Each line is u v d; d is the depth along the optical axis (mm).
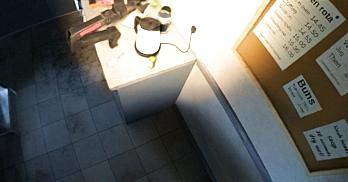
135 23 1018
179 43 1187
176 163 1703
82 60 2033
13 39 2002
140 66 1055
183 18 1113
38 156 1479
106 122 1766
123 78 1002
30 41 2033
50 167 1463
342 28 347
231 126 1074
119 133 1741
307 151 583
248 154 994
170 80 1274
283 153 725
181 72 1237
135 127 1796
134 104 1364
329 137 478
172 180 1623
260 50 663
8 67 1813
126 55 1074
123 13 893
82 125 1706
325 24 388
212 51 986
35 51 1979
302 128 584
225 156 1274
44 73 1872
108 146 1665
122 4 831
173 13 1205
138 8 919
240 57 777
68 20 2287
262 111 783
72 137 1634
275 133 743
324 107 475
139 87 1135
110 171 1565
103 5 1252
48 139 1573
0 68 1785
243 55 764
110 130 1738
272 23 560
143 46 1016
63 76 1900
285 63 574
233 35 785
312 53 462
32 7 1872
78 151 1587
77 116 1735
